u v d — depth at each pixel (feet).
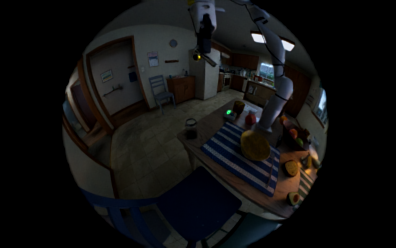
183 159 3.218
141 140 3.963
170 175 2.623
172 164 3.011
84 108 3.187
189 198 1.090
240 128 1.263
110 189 1.240
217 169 0.768
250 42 4.592
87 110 3.822
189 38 4.850
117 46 2.826
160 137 4.199
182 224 0.637
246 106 1.954
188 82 6.574
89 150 2.448
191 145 1.040
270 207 0.257
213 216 0.766
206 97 7.907
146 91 5.475
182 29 3.814
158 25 2.520
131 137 4.094
